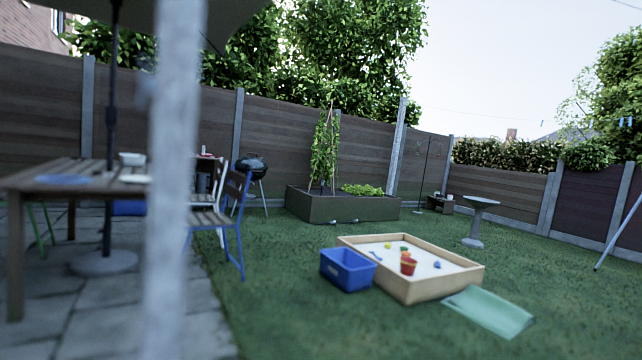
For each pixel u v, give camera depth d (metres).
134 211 3.433
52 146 3.268
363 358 1.554
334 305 2.044
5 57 2.970
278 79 5.255
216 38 2.809
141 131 3.676
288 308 1.934
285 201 4.838
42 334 1.431
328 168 4.552
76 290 1.827
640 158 4.293
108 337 1.466
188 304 1.831
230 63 4.642
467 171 6.578
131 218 3.341
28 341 1.374
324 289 2.241
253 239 3.172
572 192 4.937
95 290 1.853
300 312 1.905
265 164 4.045
